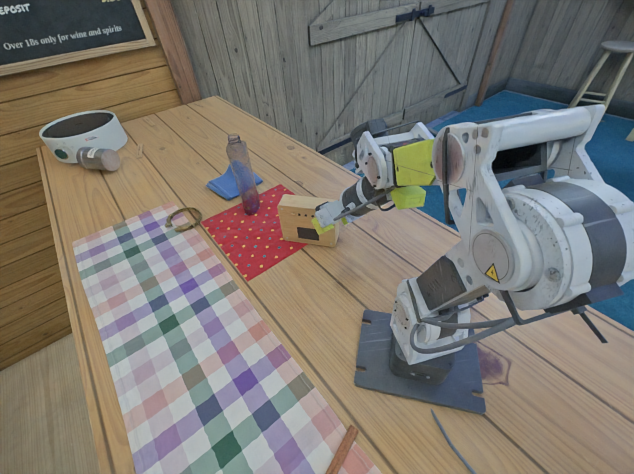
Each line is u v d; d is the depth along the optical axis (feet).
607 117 9.967
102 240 2.276
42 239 4.185
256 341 1.613
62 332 5.105
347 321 1.672
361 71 7.016
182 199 2.610
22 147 3.550
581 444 1.215
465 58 9.439
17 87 3.268
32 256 4.217
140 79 3.927
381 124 1.367
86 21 3.295
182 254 2.120
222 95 5.214
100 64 3.599
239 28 4.820
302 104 6.365
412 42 7.590
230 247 2.143
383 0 6.359
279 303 1.783
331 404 1.373
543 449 1.210
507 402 1.338
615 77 9.324
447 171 0.703
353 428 1.277
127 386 1.478
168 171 2.970
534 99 11.375
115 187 2.812
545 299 0.558
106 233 2.333
